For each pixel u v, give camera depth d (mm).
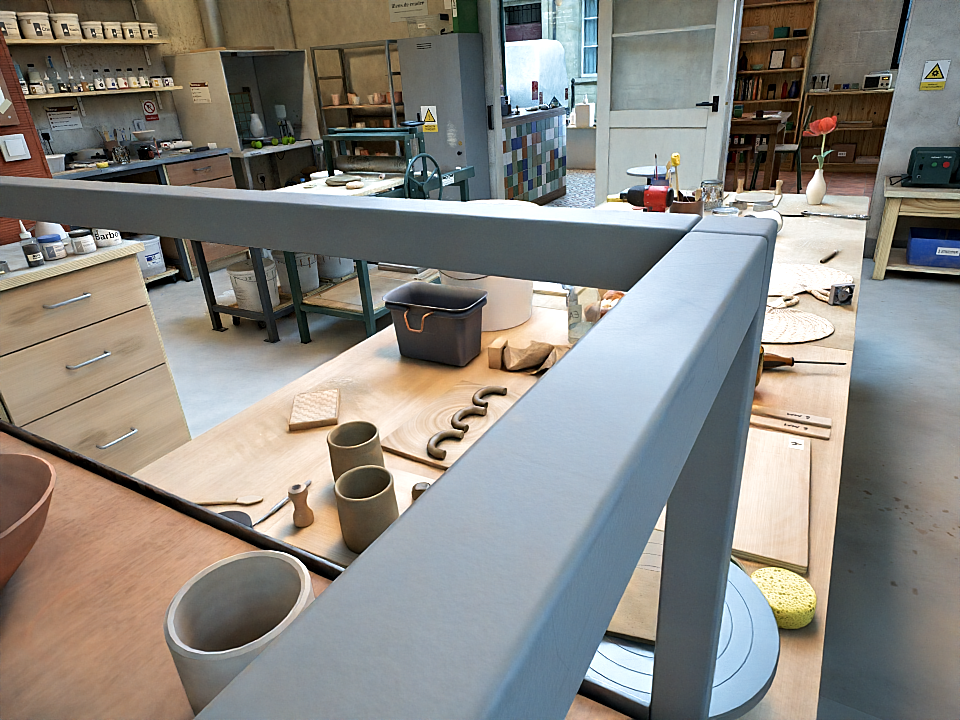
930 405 2514
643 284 159
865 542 1848
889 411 2491
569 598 72
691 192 2765
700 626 269
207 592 325
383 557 75
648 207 1967
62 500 503
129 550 443
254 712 58
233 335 3675
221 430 1132
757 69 7236
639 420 100
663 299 149
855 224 2146
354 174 3486
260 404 1214
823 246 1935
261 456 1045
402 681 60
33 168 2159
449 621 66
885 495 2034
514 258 244
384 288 3509
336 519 871
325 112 6126
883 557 1791
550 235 232
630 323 136
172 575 418
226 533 454
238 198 316
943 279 3806
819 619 682
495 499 84
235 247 5028
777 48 7203
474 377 1264
